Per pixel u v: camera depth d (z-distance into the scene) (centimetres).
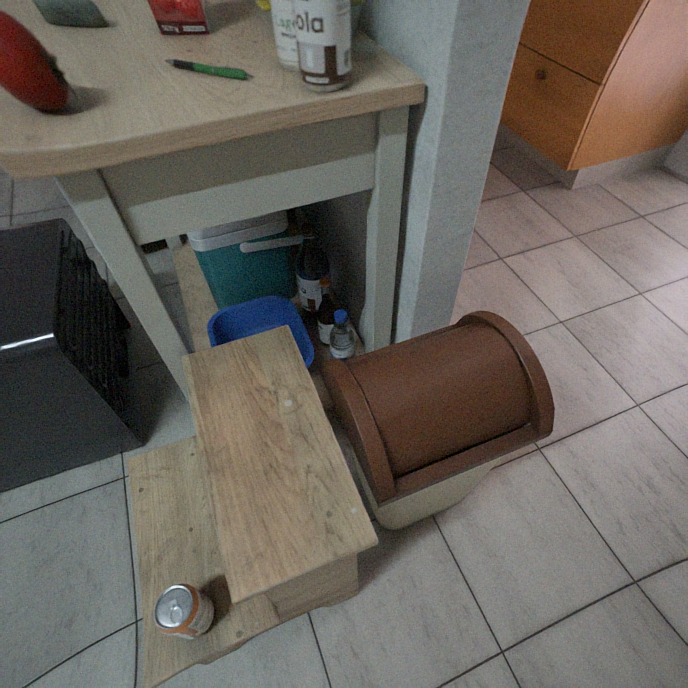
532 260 163.6
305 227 105.6
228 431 65.5
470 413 70.9
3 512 108.4
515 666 88.2
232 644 70.2
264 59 61.5
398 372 71.0
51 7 64.4
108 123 49.8
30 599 97.2
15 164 46.4
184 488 85.8
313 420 66.5
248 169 59.3
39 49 47.8
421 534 104.0
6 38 46.1
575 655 89.5
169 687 87.1
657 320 144.8
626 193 190.6
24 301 88.3
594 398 126.6
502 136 222.5
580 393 127.7
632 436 119.0
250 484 60.5
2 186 196.8
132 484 86.3
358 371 72.4
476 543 102.6
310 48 50.1
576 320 145.1
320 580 71.7
